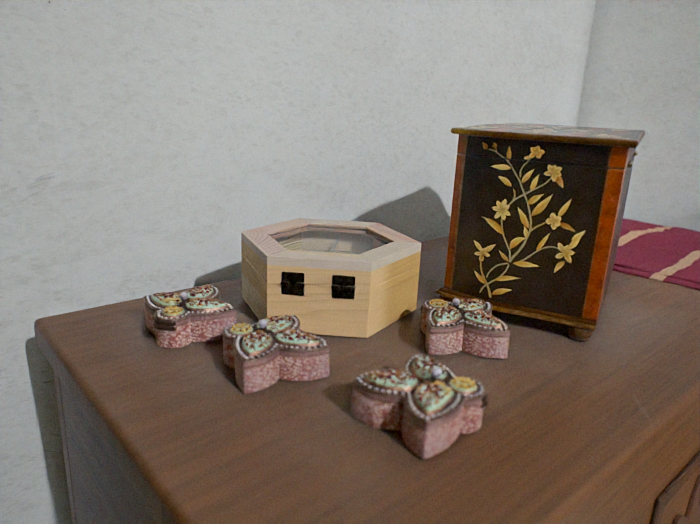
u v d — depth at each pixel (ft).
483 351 1.485
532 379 1.397
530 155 1.568
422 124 2.837
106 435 1.164
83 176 1.815
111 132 1.840
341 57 2.393
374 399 1.135
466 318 1.519
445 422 1.059
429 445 1.050
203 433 1.115
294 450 1.075
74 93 1.739
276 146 2.283
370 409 1.145
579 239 1.566
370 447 1.095
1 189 1.670
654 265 2.438
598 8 3.654
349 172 2.585
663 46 3.398
